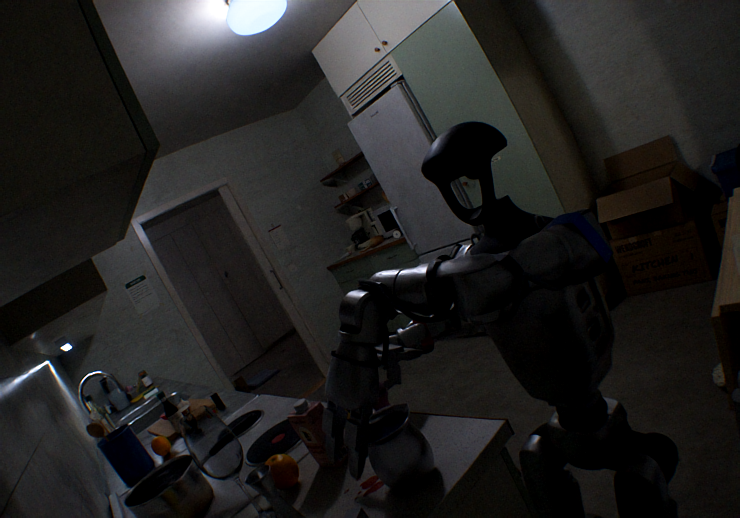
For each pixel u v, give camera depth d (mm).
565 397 679
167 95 2597
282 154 4357
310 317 4197
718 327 822
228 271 6721
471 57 2357
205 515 809
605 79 2371
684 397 1518
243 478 900
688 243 2126
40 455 678
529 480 836
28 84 357
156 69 2205
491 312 494
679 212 2090
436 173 674
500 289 480
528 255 501
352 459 548
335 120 4214
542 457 801
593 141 2621
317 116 4364
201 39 2177
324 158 4598
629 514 628
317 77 3919
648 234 2283
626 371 1915
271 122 4353
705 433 1289
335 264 4261
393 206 3270
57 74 375
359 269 4074
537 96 2526
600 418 699
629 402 1711
